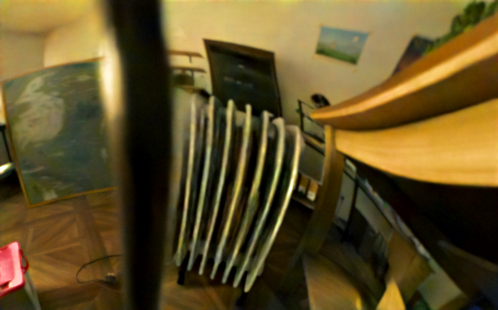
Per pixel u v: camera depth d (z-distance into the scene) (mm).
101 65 555
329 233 1024
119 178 88
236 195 385
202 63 659
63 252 885
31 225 1091
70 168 1136
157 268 131
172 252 638
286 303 638
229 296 675
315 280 416
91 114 872
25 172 1062
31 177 1103
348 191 771
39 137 908
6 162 1835
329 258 815
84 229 996
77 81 645
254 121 267
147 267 128
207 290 697
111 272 780
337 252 865
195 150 371
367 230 616
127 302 166
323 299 374
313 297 380
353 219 866
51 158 1045
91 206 1170
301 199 1045
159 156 75
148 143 69
